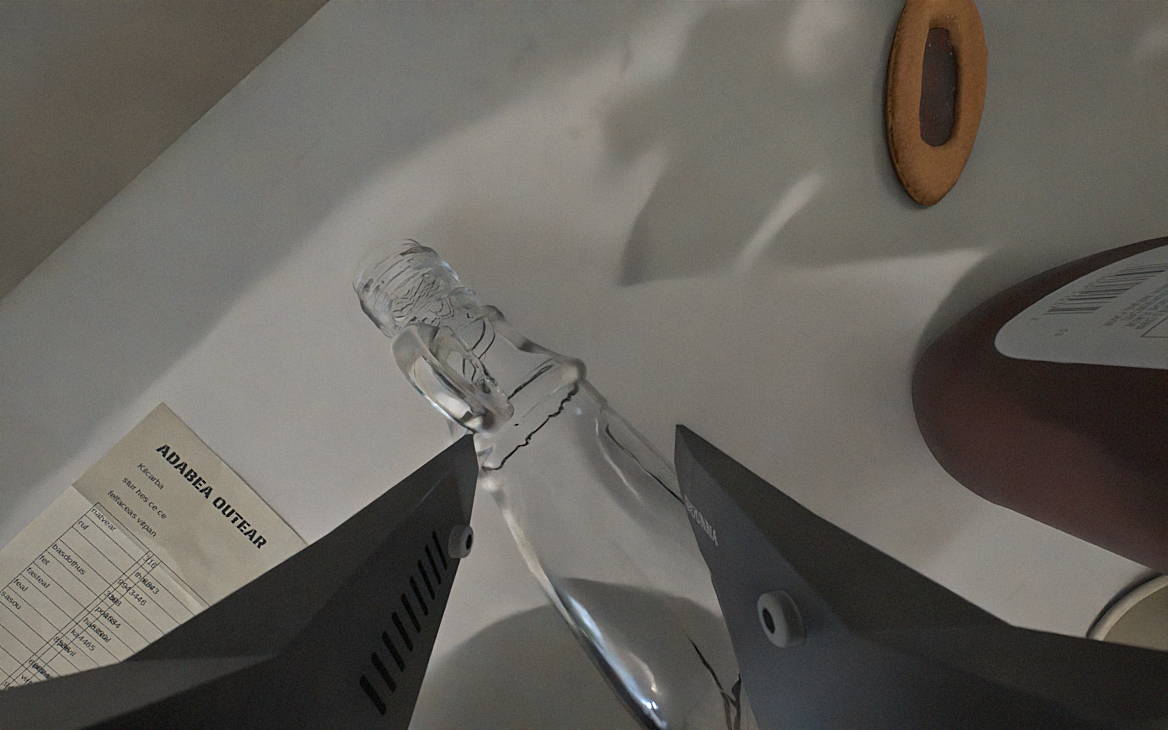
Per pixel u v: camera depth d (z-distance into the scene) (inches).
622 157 5.66
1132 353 3.56
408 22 5.41
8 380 5.75
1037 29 5.62
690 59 5.55
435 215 5.67
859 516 6.31
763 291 5.90
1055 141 5.79
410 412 5.95
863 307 5.97
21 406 5.80
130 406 5.84
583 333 5.90
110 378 5.79
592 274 5.81
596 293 5.84
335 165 5.57
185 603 6.15
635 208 5.73
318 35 5.41
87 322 5.70
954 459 5.10
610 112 5.59
